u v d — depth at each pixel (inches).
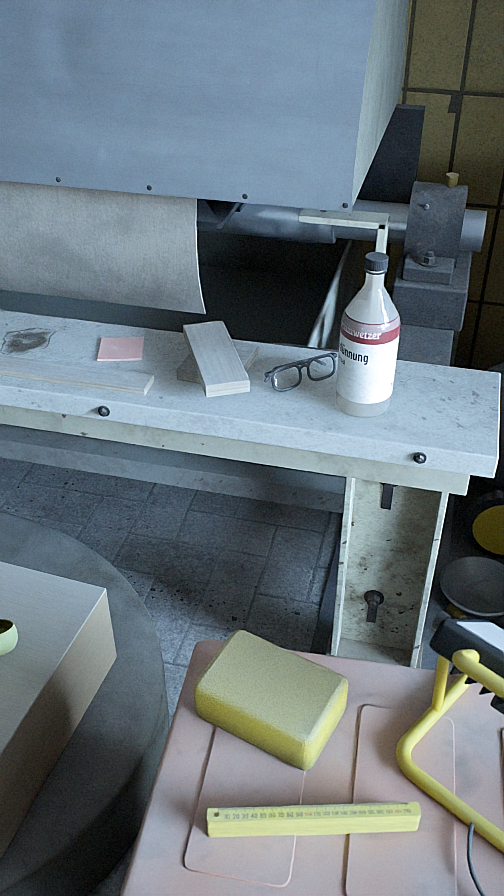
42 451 66.49
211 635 72.21
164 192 55.16
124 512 85.20
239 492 63.86
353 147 50.83
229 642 40.80
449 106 85.77
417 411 49.88
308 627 72.94
